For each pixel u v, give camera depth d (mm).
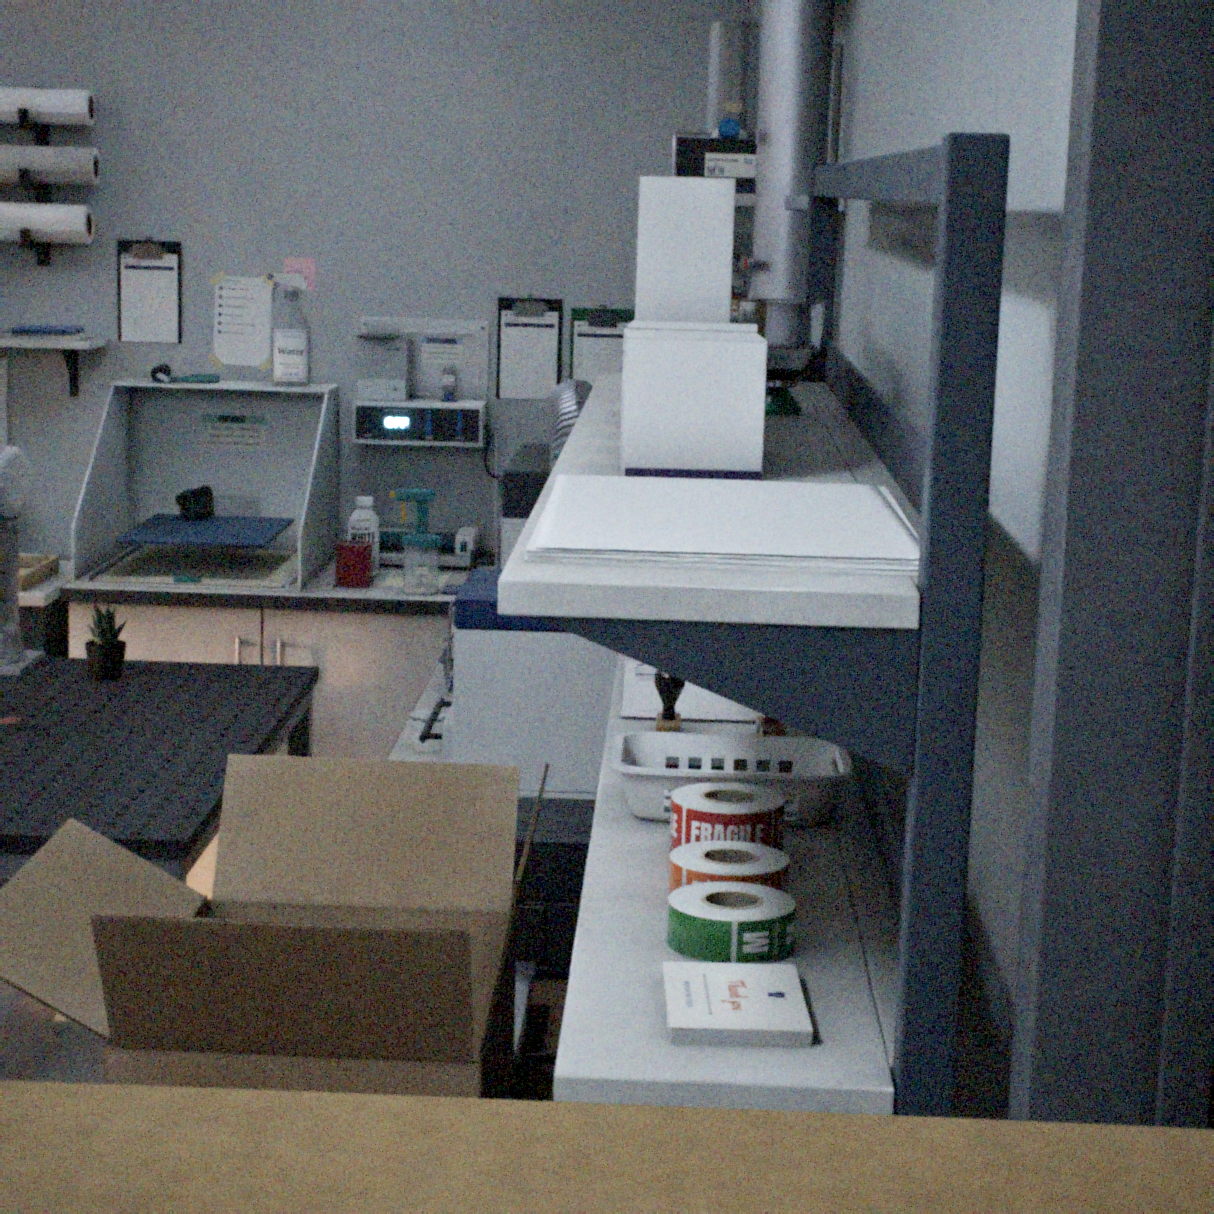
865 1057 1471
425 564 5385
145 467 5904
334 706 5408
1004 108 1662
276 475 5896
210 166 5821
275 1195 201
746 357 1854
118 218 5851
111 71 5790
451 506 5947
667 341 1850
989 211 1330
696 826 1853
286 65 5774
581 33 5738
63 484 5969
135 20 5767
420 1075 1959
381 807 2402
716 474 1869
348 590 5431
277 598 5347
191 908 2315
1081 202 1248
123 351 5907
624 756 2228
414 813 2399
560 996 2756
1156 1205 205
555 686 3062
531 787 3086
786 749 2099
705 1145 214
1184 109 1227
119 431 5777
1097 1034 1315
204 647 5394
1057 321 1314
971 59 1871
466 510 5947
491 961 2369
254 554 5829
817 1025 1524
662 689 2300
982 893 1632
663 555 1433
